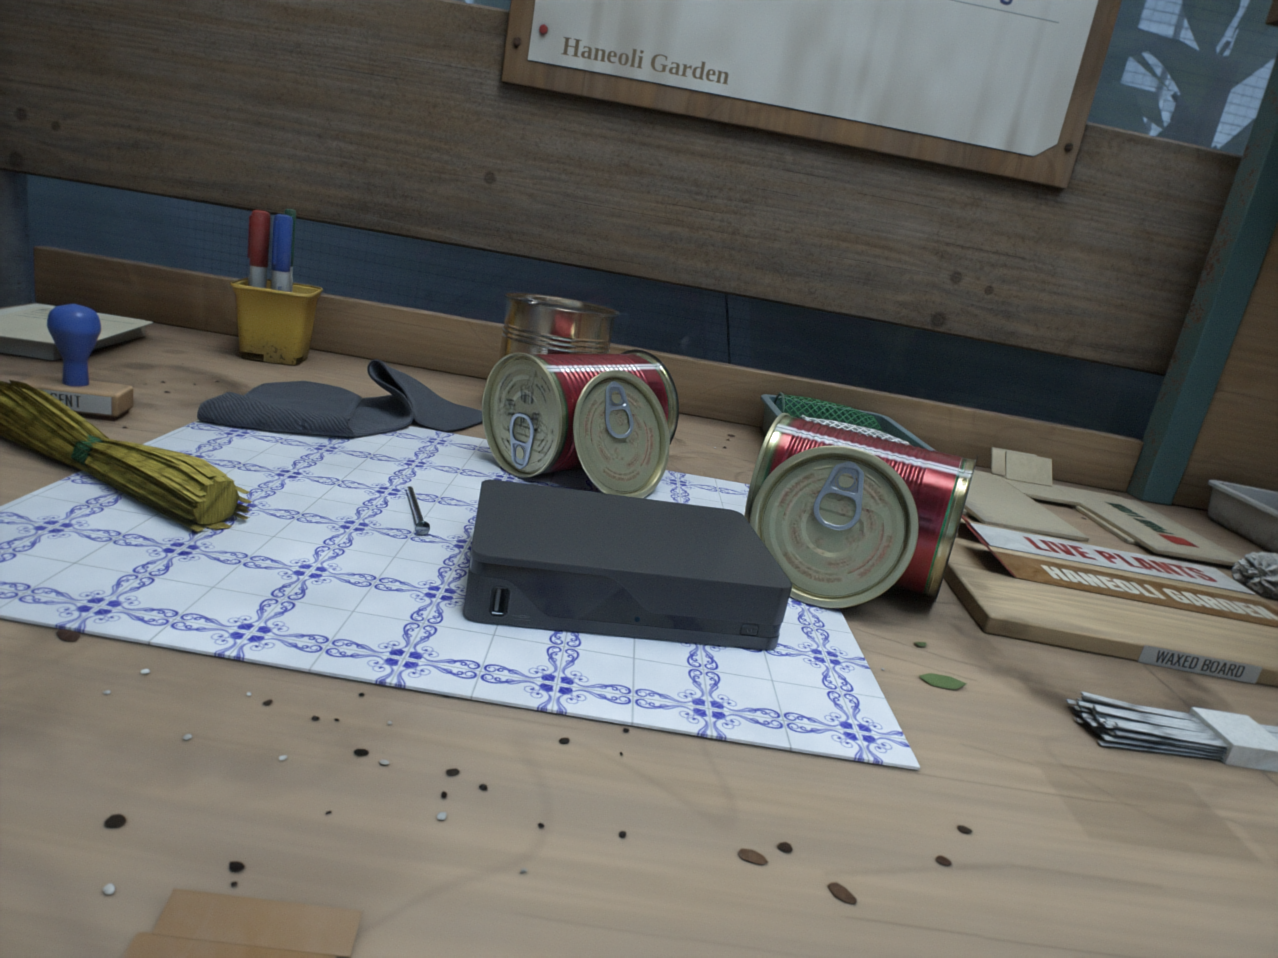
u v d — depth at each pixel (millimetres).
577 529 403
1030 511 711
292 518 439
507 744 290
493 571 358
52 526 381
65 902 198
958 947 235
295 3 818
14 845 211
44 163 870
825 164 851
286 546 405
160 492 407
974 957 232
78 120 856
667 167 857
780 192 861
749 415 884
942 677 394
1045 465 828
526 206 872
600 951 213
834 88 819
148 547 378
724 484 646
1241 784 347
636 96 827
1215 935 255
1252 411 847
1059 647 457
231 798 242
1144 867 283
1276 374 834
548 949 211
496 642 352
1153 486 869
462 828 247
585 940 216
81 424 460
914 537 437
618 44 812
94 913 196
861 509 454
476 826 249
